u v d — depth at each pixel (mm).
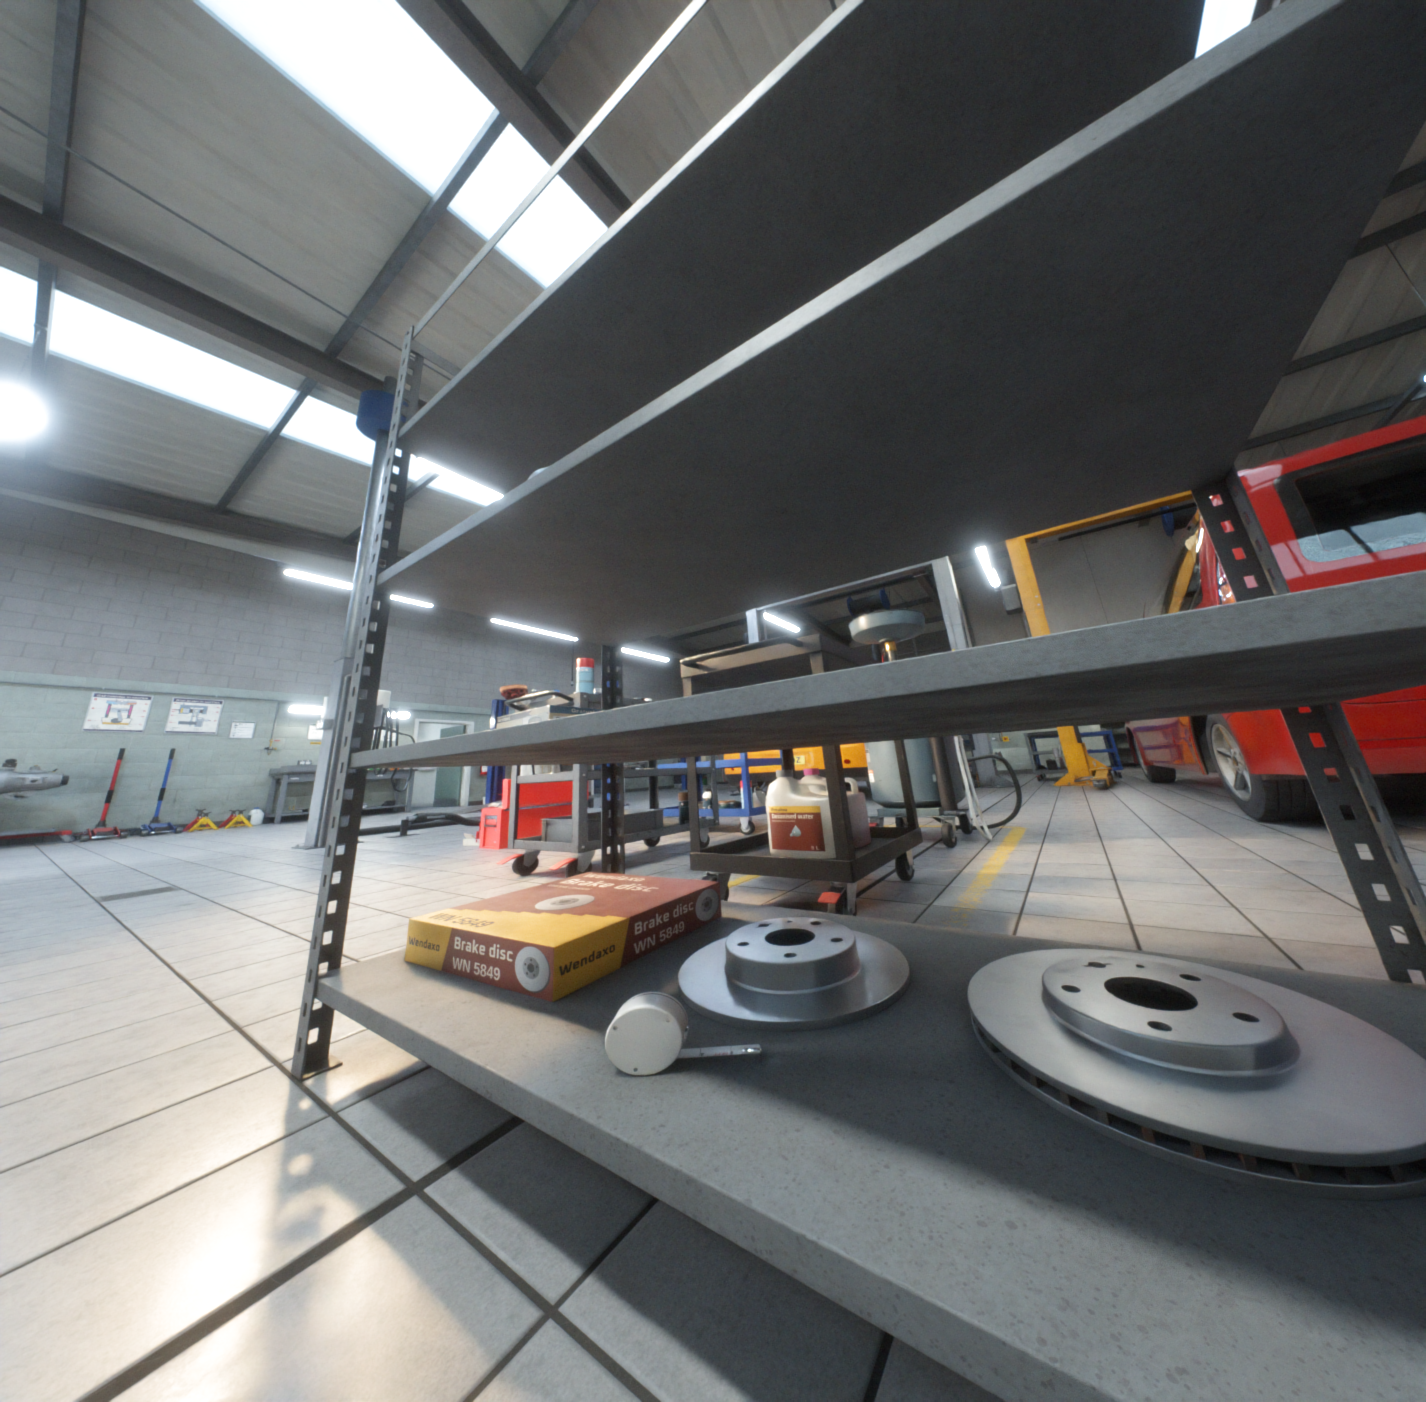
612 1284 320
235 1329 305
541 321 636
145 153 3003
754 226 539
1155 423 478
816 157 481
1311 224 302
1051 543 8925
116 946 1159
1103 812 2670
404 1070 578
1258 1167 253
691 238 547
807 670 1330
